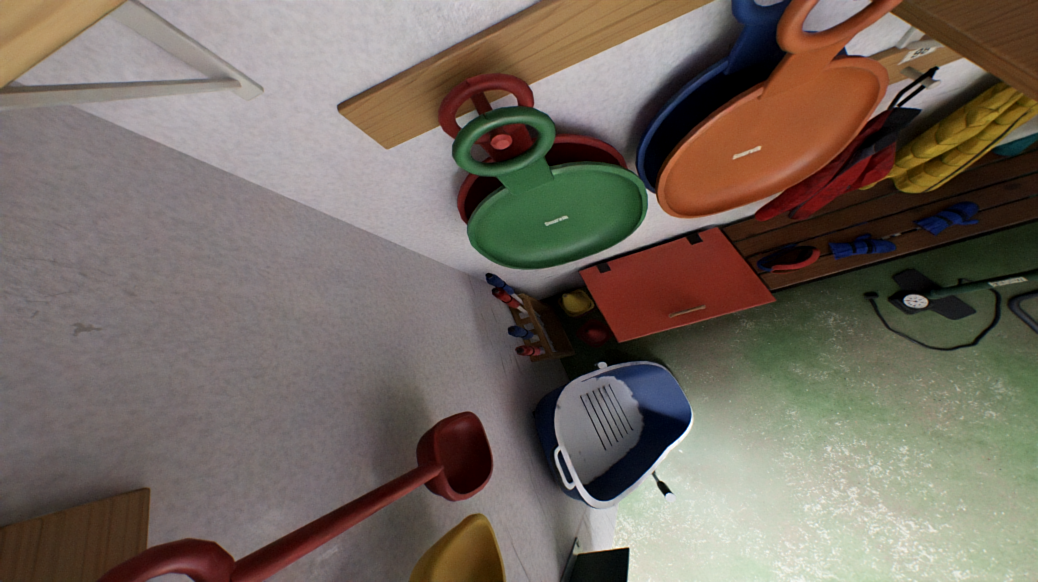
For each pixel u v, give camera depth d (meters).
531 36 0.349
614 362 1.456
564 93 0.451
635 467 1.014
